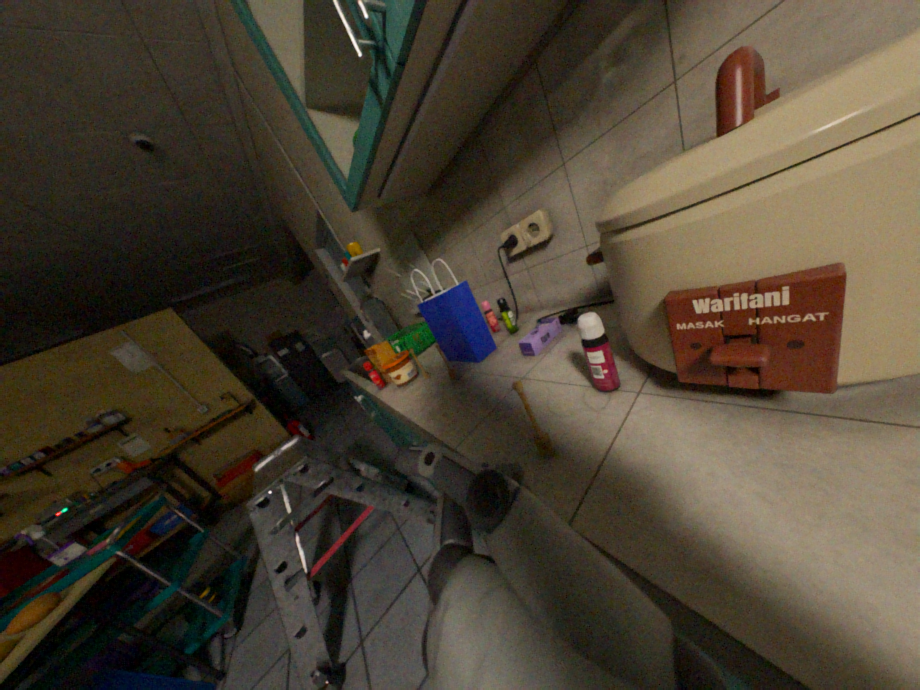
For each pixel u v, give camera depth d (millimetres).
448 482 102
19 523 2033
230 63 1492
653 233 210
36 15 1063
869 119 124
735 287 179
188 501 2294
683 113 388
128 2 1149
